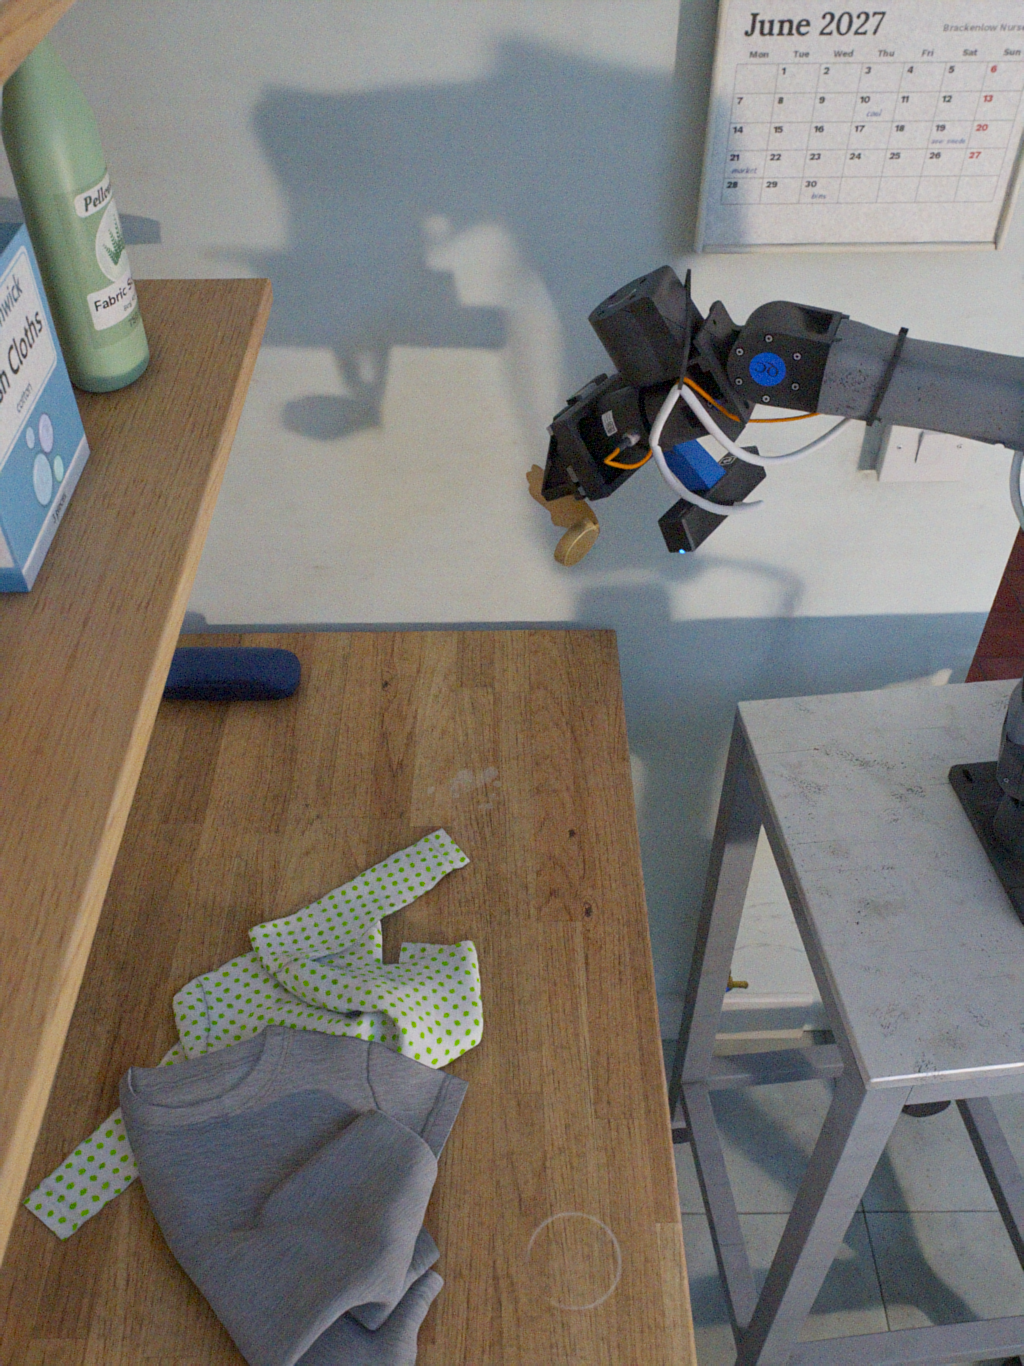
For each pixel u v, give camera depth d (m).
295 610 1.378
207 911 1.098
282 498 1.271
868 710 1.240
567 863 1.135
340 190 1.049
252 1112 0.945
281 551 1.319
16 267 0.704
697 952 1.539
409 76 0.986
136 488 0.797
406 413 1.202
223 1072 0.956
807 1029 2.016
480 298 1.119
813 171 1.018
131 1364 0.828
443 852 1.142
